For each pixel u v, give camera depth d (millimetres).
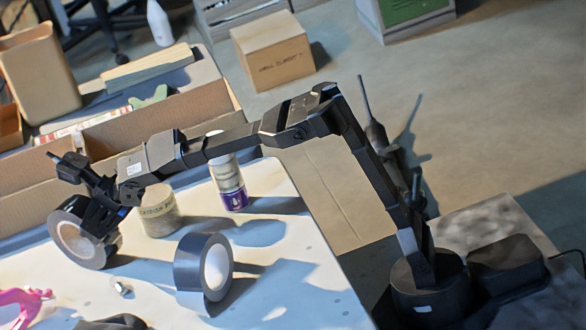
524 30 3874
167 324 1751
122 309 1818
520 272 1773
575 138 3219
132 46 4695
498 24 3966
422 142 3423
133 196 1741
